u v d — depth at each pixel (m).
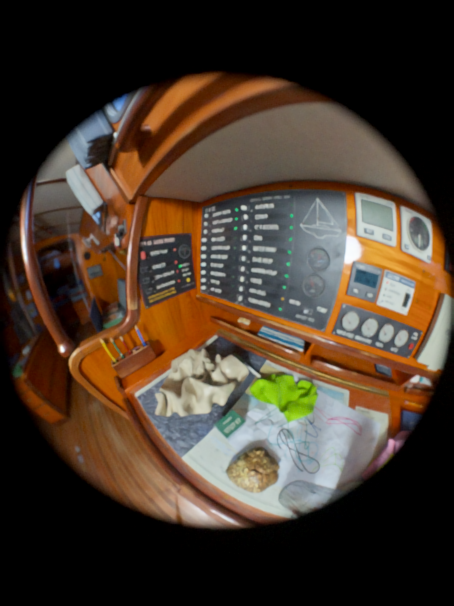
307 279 0.268
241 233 0.348
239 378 0.354
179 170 0.178
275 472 0.097
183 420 0.238
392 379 0.167
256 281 0.360
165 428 0.209
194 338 0.560
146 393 0.296
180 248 0.424
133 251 0.296
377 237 0.125
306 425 0.195
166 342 0.485
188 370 0.374
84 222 0.732
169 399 0.255
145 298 0.374
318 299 0.261
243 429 0.220
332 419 0.181
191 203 0.399
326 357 0.392
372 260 0.154
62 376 0.568
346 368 0.317
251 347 0.498
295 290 0.295
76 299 1.700
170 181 0.219
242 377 0.350
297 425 0.203
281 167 0.165
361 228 0.146
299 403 0.246
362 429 0.104
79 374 0.194
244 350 0.480
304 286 0.277
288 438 0.177
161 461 0.116
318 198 0.190
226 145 0.113
